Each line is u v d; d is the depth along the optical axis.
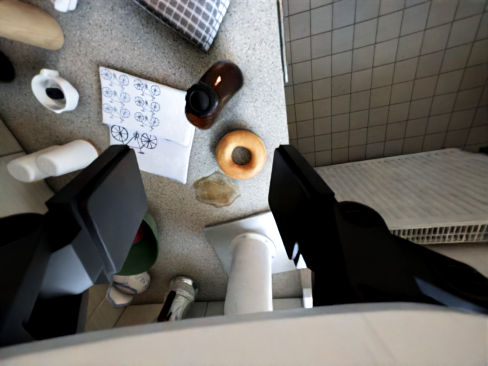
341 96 1.177
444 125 1.199
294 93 1.192
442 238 0.683
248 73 0.380
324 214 0.061
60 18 0.373
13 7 0.319
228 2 0.322
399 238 0.055
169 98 0.395
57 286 0.050
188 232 0.558
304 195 0.060
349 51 1.084
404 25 1.027
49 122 0.458
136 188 0.084
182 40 0.367
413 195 0.813
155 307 0.692
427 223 0.668
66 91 0.384
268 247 0.528
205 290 0.656
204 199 0.508
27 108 0.449
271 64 0.370
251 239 0.517
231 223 0.518
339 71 1.126
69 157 0.408
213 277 0.626
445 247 0.705
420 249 0.052
